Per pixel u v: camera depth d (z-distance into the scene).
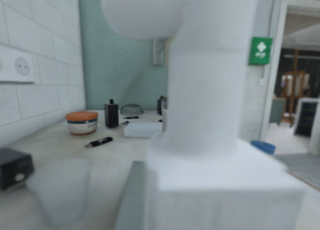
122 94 0.898
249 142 2.076
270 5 1.759
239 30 0.117
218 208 0.099
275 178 0.109
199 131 0.132
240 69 0.127
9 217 0.165
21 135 0.409
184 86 0.133
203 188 0.097
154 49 0.869
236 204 0.100
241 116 1.983
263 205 0.100
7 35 0.366
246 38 0.124
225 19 0.112
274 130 3.699
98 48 0.834
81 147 0.354
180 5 0.131
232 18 0.113
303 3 1.789
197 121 0.131
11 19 0.378
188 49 0.126
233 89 0.126
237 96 0.131
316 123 2.318
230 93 0.126
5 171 0.195
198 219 0.101
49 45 0.534
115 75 0.872
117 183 0.227
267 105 1.984
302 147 2.650
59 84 0.598
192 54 0.124
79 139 0.406
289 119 4.273
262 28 1.798
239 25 0.116
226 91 0.124
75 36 0.744
